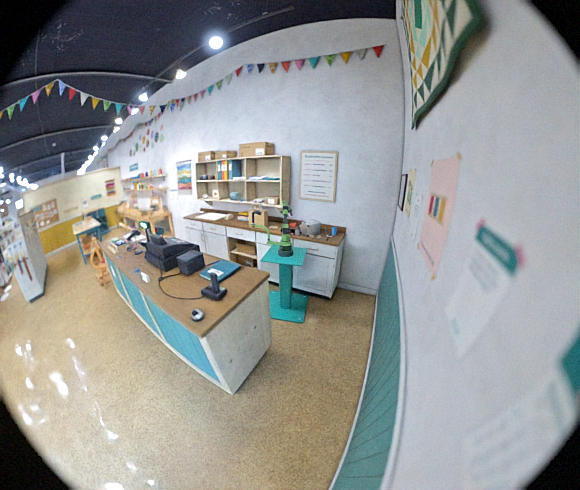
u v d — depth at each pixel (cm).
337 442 88.2
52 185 244.9
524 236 17.7
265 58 204.7
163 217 400.2
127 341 146.6
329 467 68.4
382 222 232.2
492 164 28.1
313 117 219.1
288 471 65.9
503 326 19.0
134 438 55.4
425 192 94.9
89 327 138.4
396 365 75.2
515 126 16.1
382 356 111.8
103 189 457.6
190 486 38.0
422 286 77.3
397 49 137.6
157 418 83.0
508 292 20.3
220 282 128.3
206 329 86.9
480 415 13.2
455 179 52.3
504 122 19.4
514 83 10.9
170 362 141.6
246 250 293.5
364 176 222.3
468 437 11.8
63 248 323.6
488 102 23.2
